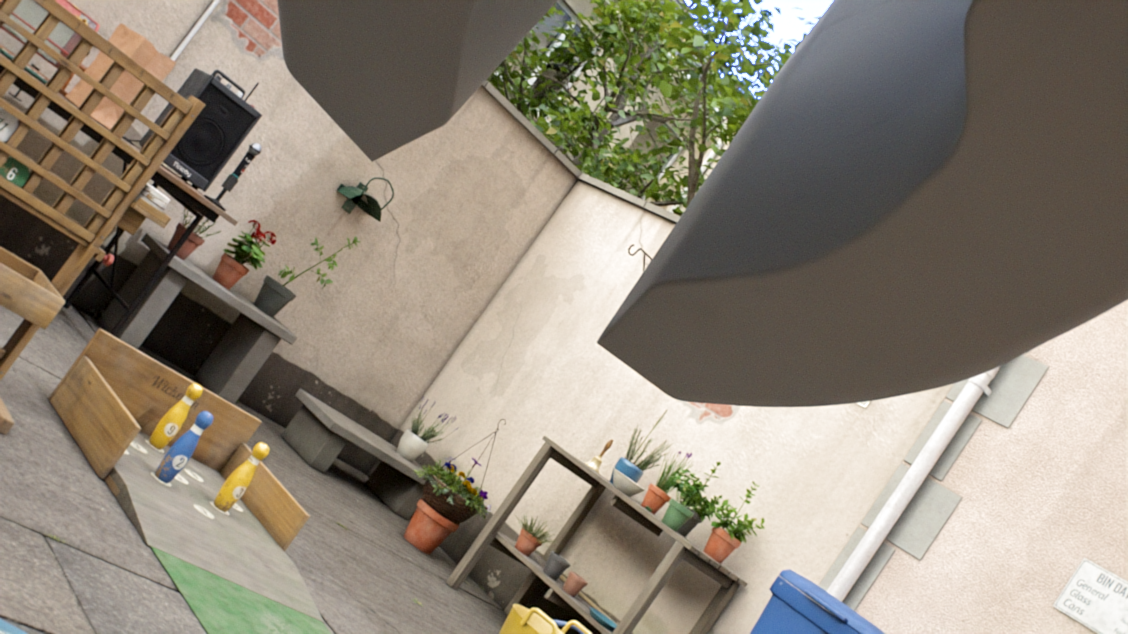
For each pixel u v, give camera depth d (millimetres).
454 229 6495
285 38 134
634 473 5366
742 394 133
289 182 5847
